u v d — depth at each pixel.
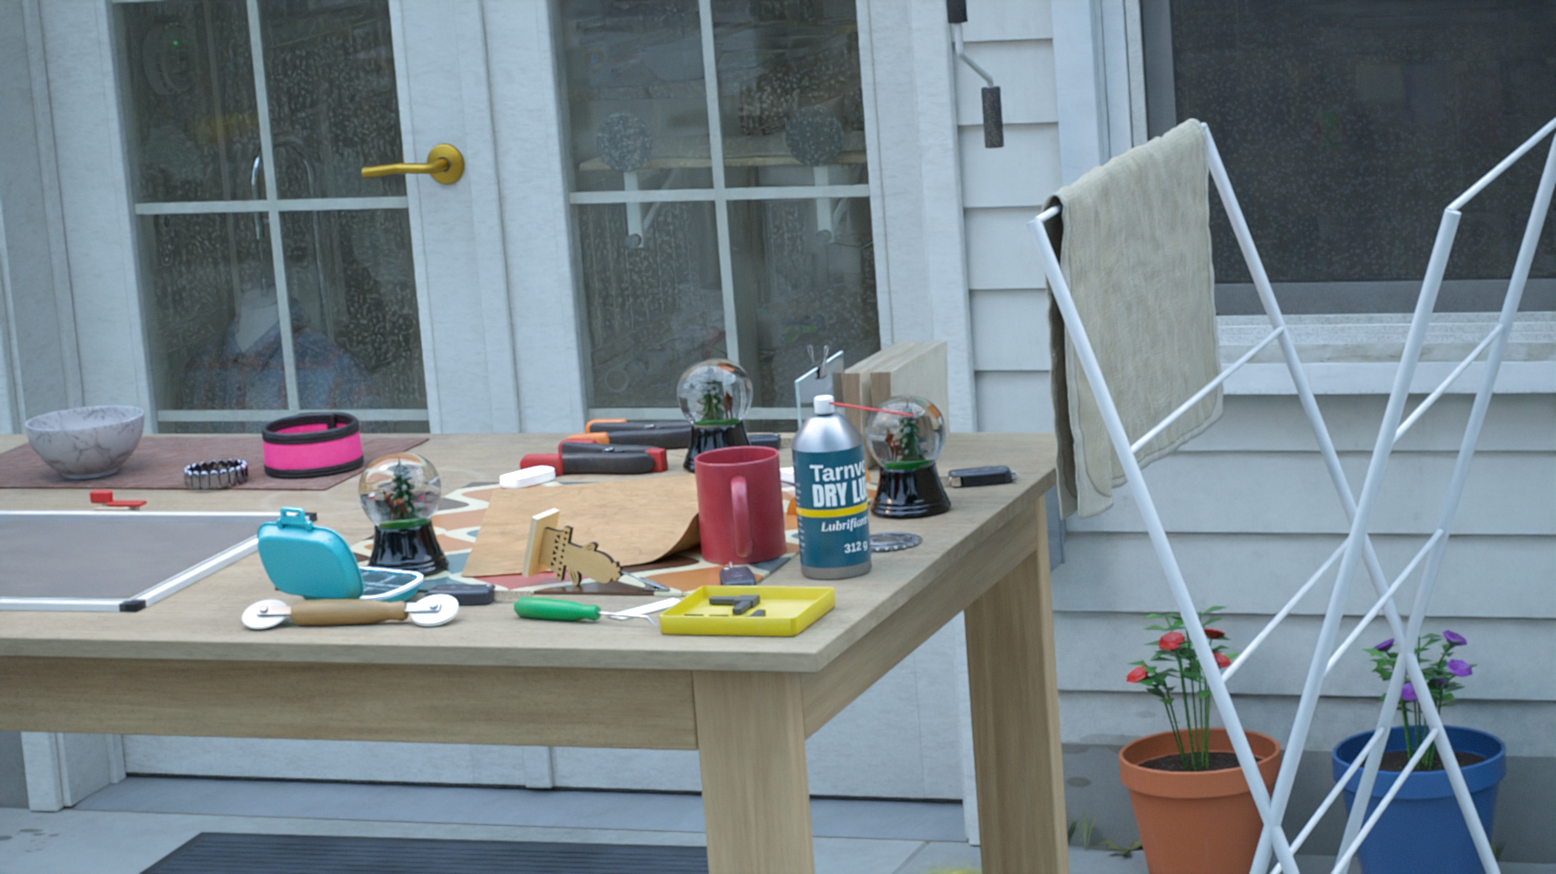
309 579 3.705
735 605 3.612
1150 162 3.897
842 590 3.665
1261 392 5.403
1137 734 5.630
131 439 4.419
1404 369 3.489
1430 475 5.405
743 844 3.573
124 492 4.360
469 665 3.576
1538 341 5.333
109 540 4.123
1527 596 5.389
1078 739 5.662
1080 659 5.635
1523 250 4.038
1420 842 5.258
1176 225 3.976
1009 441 4.261
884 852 5.732
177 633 3.701
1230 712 3.614
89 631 3.736
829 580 3.707
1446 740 4.180
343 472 4.355
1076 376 3.668
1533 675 5.410
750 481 3.765
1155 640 5.593
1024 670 4.269
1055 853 4.301
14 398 6.145
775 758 3.544
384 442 4.512
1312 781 5.549
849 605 3.607
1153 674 5.600
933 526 3.893
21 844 6.108
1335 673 5.507
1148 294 3.888
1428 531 5.415
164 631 3.713
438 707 3.652
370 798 6.189
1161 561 3.606
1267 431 5.467
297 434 4.333
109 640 3.701
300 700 3.702
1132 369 3.838
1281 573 5.506
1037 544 4.234
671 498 4.089
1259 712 5.563
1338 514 5.457
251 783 6.325
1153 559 5.569
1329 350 5.410
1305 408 4.153
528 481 4.202
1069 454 3.708
